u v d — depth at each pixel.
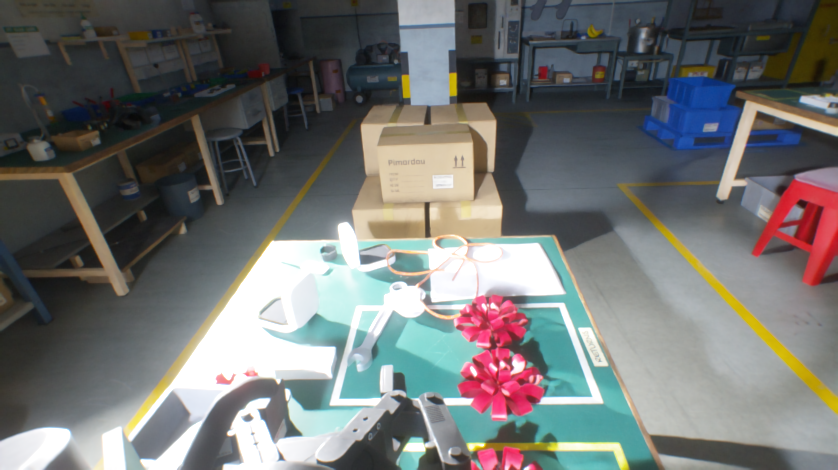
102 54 3.067
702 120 3.923
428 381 0.744
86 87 2.924
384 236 2.169
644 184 3.315
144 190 3.139
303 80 6.672
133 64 3.298
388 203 2.147
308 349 0.786
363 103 6.254
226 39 4.575
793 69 5.909
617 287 2.178
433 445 0.177
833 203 2.000
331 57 6.497
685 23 6.093
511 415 0.676
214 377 0.772
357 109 6.072
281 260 1.119
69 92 2.796
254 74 4.077
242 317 0.919
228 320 0.912
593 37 5.716
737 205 2.932
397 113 2.563
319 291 0.992
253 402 0.238
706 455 1.380
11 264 1.962
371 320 0.894
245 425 0.205
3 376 1.829
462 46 5.604
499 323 0.795
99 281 2.414
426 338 0.839
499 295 0.947
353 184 3.567
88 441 1.528
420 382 0.743
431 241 1.174
